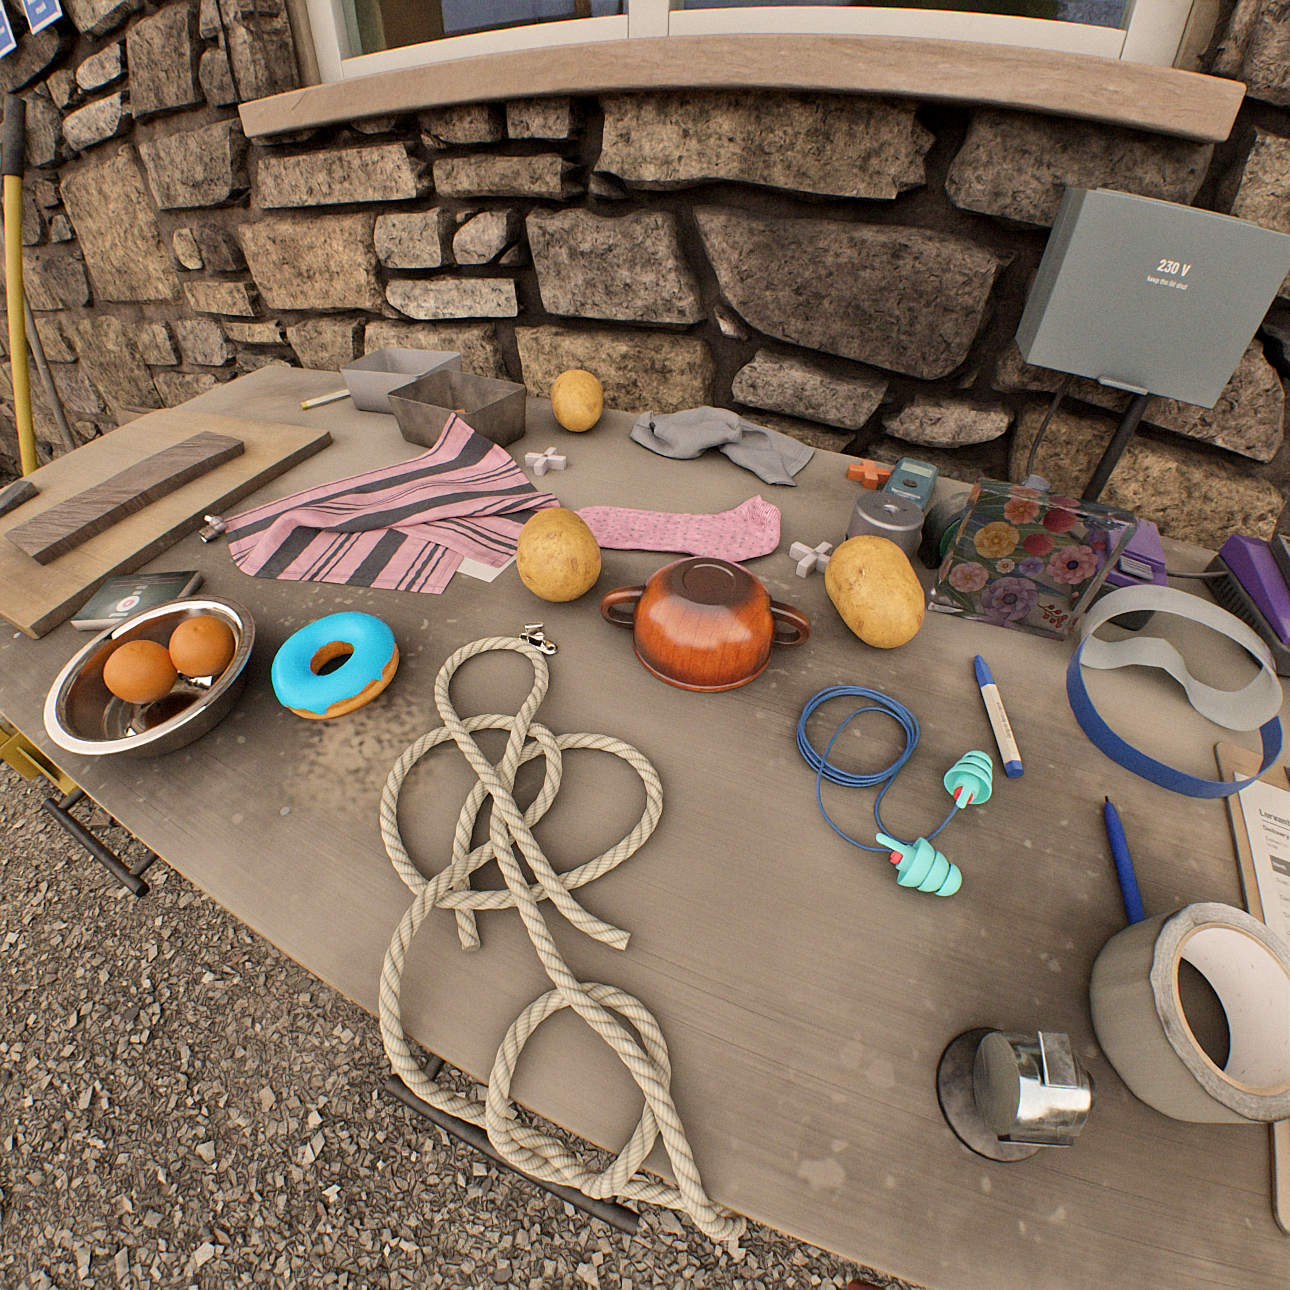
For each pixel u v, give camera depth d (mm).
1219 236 391
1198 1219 183
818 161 586
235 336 1162
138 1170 690
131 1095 770
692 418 739
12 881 1020
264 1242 650
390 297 938
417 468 686
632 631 467
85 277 1257
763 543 551
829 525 594
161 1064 812
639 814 353
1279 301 474
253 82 749
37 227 1188
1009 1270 182
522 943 294
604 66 565
